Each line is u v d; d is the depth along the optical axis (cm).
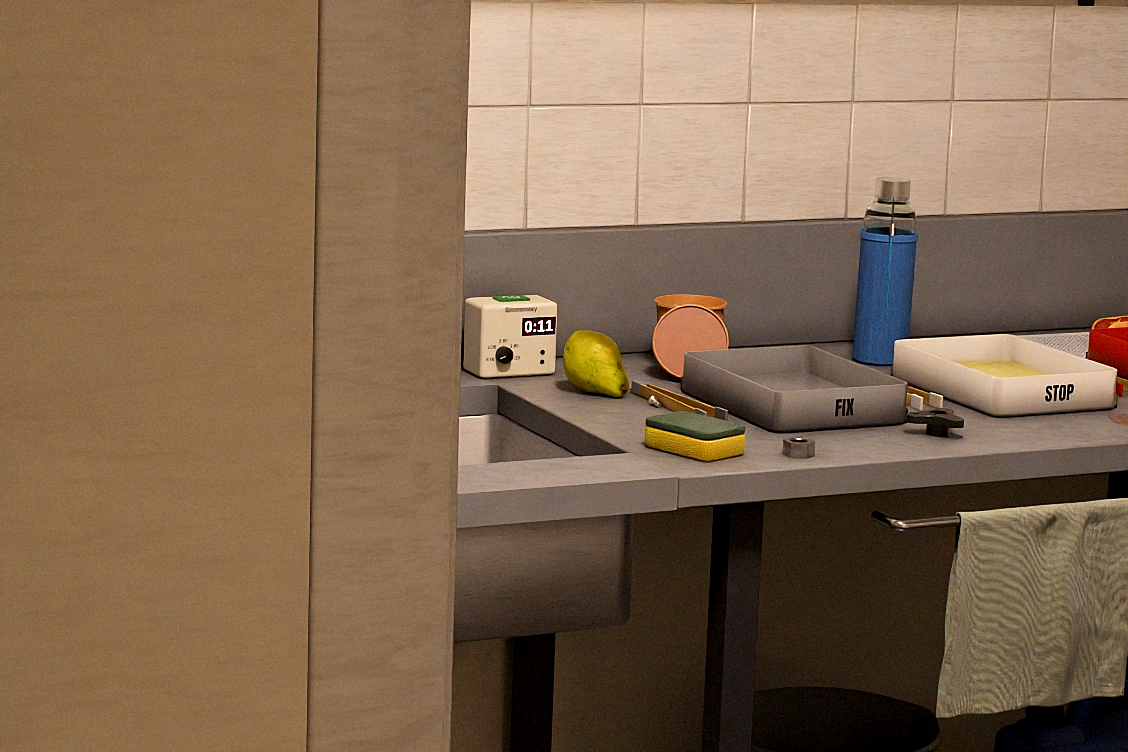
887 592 362.7
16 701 81.5
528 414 307.2
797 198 343.6
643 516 344.2
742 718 286.1
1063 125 358.7
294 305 82.7
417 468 85.8
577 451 295.4
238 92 80.5
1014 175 357.0
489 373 317.4
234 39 80.1
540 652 332.6
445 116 83.8
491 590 277.8
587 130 329.0
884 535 360.6
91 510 81.3
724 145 337.5
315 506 84.4
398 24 82.2
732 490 276.2
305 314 82.9
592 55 327.2
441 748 88.5
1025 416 307.9
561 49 325.3
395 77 82.6
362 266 83.4
